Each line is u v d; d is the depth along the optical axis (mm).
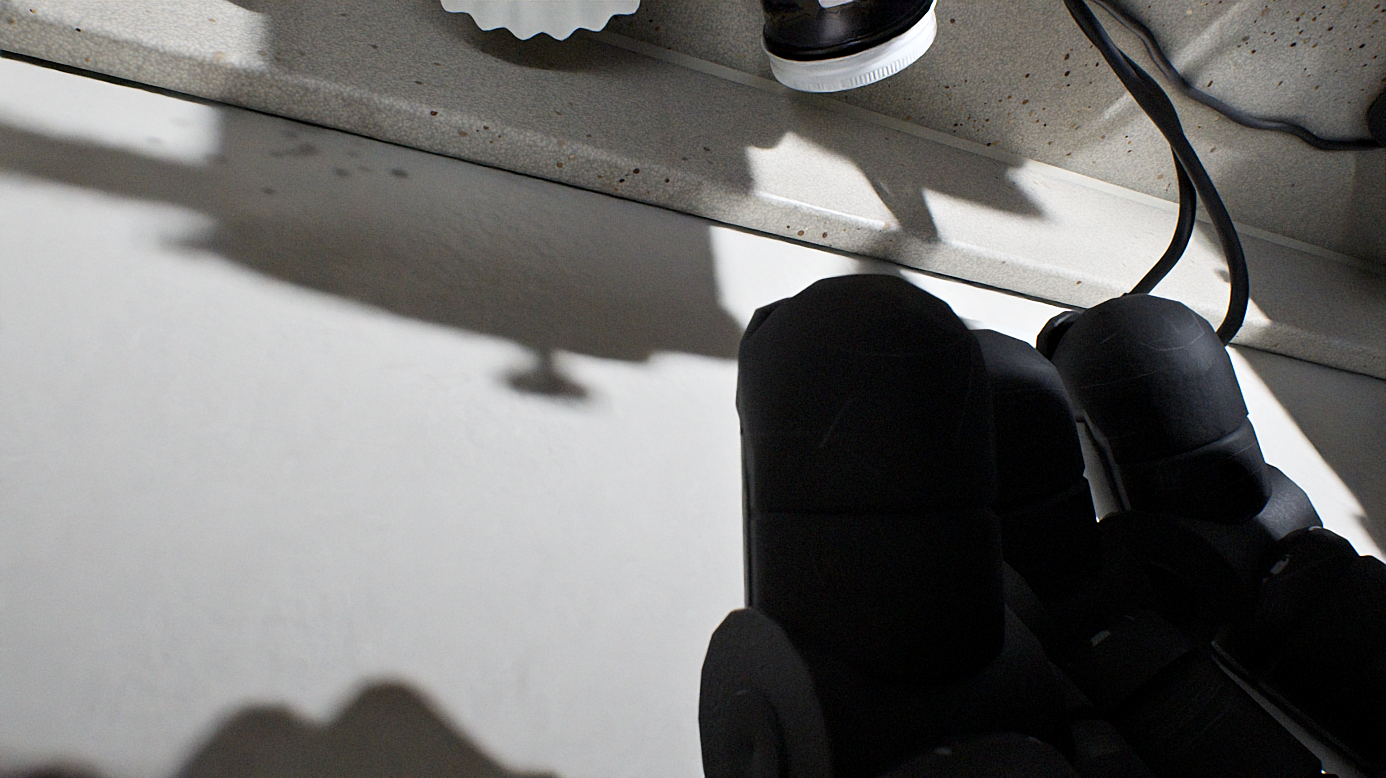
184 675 196
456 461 261
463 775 203
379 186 335
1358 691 120
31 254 257
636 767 218
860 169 444
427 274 311
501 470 265
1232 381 134
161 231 281
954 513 73
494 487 260
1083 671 117
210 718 192
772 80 469
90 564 205
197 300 268
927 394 72
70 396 232
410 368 279
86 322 249
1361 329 543
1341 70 516
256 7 348
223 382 251
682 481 288
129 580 206
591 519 265
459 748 206
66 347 241
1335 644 122
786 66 403
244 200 304
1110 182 547
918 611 70
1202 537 129
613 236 367
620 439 291
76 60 312
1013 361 125
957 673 71
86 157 291
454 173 357
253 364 259
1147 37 477
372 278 300
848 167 440
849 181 430
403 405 269
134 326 253
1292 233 599
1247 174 558
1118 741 96
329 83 332
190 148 312
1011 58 480
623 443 290
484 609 233
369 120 342
